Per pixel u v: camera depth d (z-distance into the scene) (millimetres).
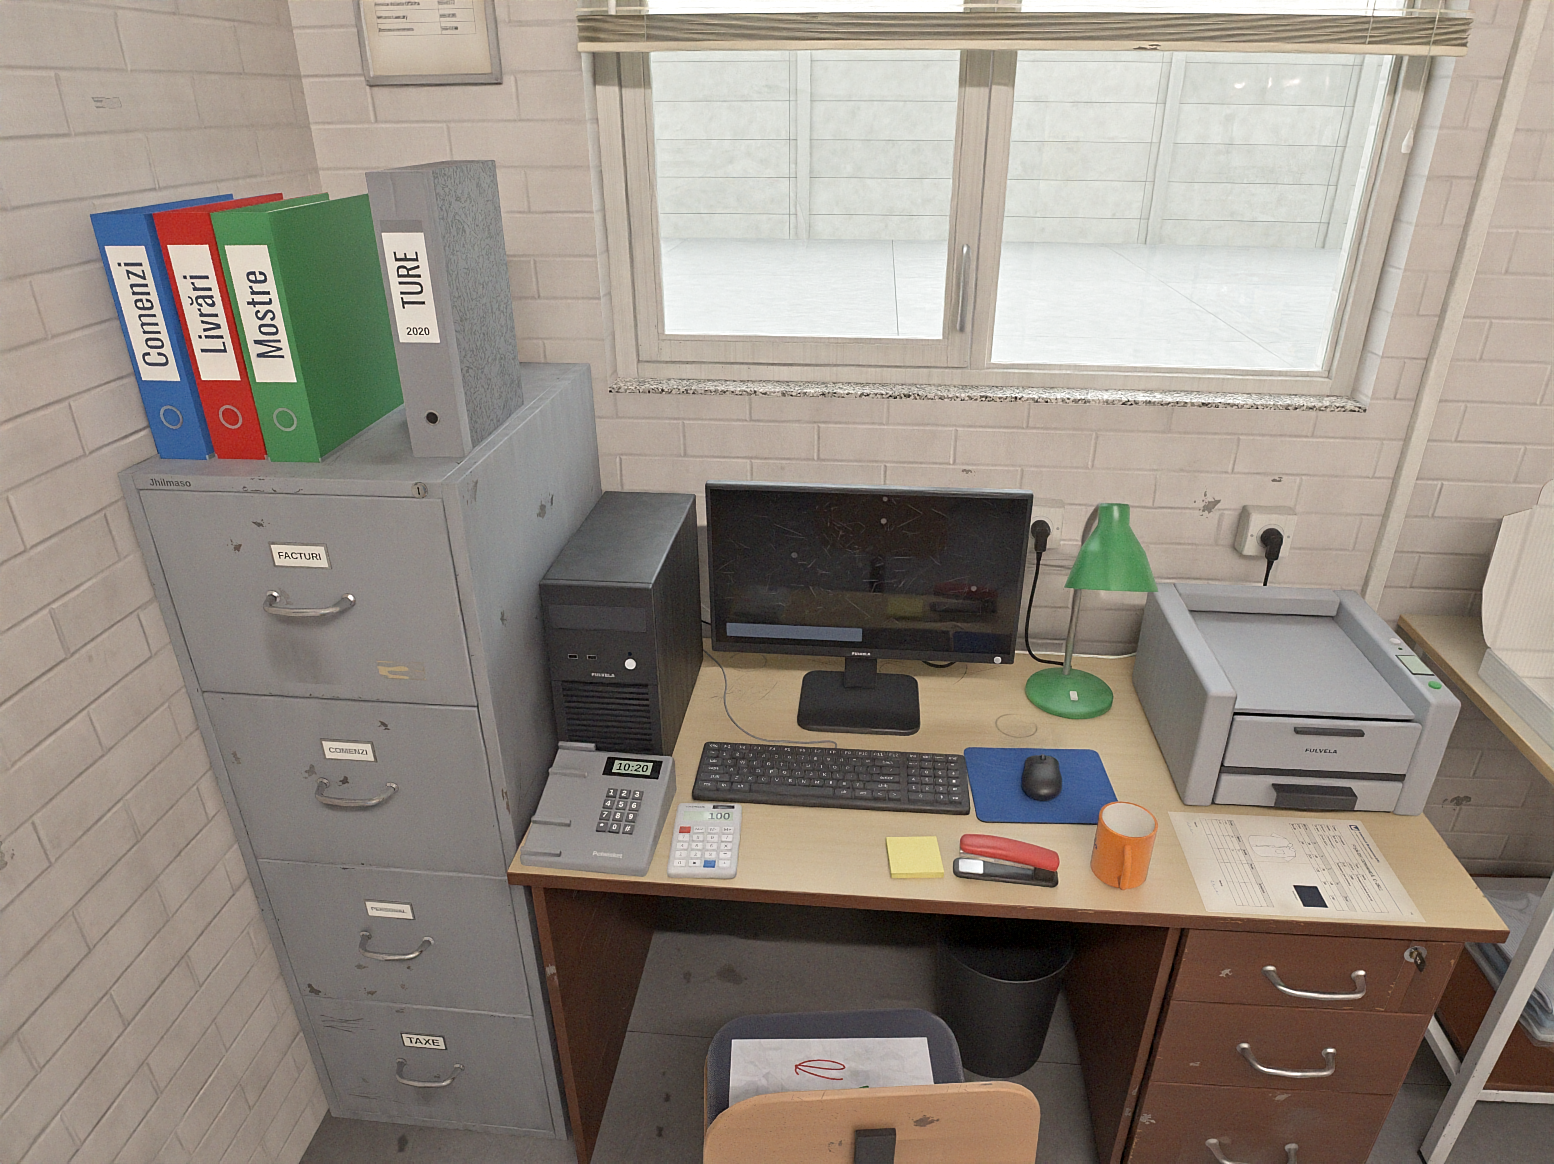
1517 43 1440
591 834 1414
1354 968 1355
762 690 1819
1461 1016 1745
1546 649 1622
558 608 1439
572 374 1689
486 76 1600
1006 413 1787
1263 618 1705
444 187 1200
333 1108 1816
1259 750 1447
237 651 1356
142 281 1187
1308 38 1460
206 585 1311
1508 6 1433
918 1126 968
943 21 1486
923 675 1866
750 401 1820
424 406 1266
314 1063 1759
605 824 1422
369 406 1400
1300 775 1465
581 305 1768
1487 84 1482
